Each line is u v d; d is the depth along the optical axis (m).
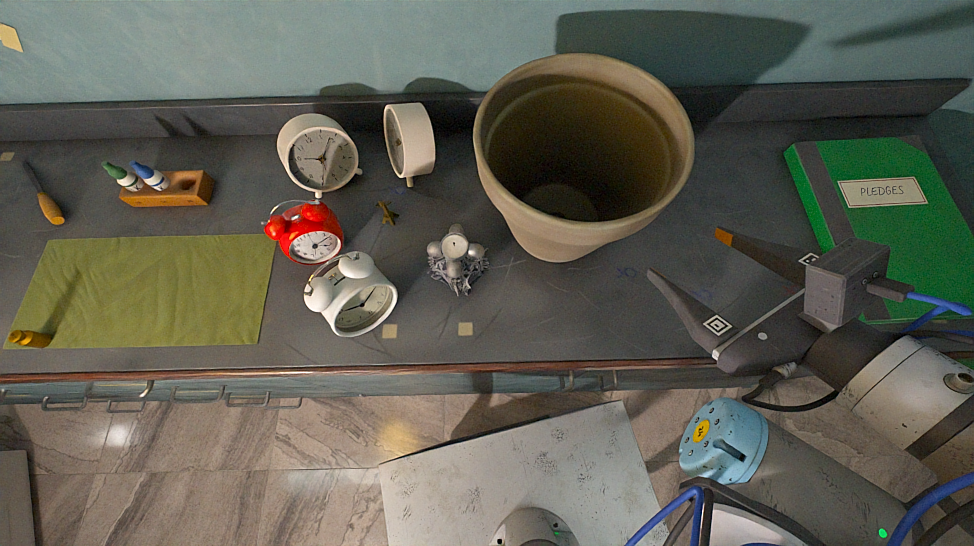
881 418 0.247
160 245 0.632
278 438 1.365
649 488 0.555
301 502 1.293
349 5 0.514
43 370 0.564
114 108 0.647
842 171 0.632
